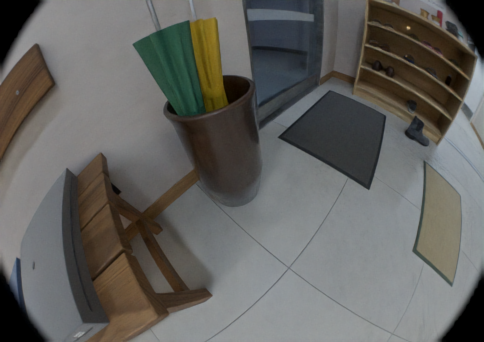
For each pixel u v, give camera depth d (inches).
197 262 20.25
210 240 22.27
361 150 28.37
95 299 4.07
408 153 25.86
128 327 3.64
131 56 11.19
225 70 21.12
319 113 37.64
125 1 6.44
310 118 36.60
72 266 4.25
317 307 14.01
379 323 9.04
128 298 4.73
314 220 21.95
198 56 12.47
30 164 6.08
